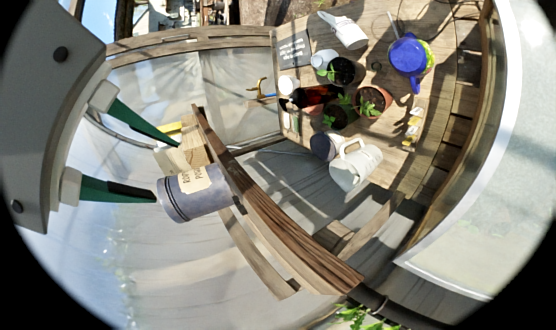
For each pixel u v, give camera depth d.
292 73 0.667
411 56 0.196
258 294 0.207
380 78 0.369
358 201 0.741
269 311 0.149
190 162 0.290
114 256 0.130
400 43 0.200
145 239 0.259
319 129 0.647
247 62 1.102
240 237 0.299
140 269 0.147
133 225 0.280
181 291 0.235
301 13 1.325
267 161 0.999
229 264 0.425
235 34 1.006
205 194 0.180
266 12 1.754
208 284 0.306
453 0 0.114
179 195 0.166
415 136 0.298
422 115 0.275
